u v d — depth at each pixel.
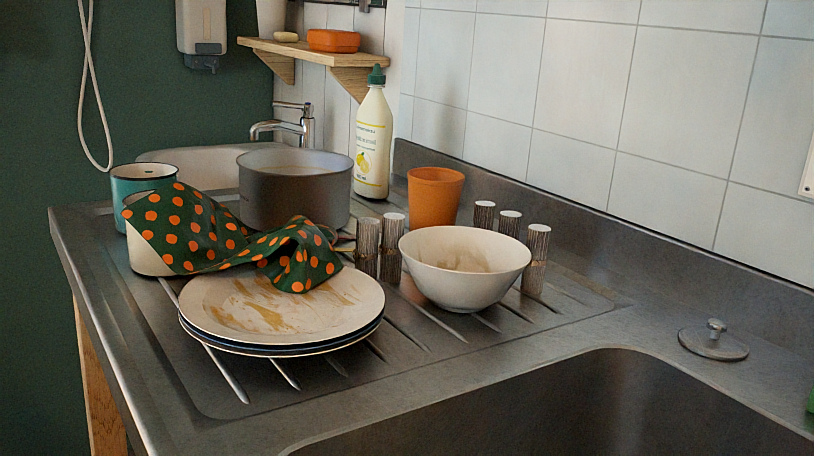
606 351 0.646
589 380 0.648
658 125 0.755
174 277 0.743
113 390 0.565
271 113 1.718
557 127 0.886
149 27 1.491
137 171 0.897
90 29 1.411
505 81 0.960
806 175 0.618
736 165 0.682
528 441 0.618
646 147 0.772
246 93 1.665
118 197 0.835
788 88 0.627
